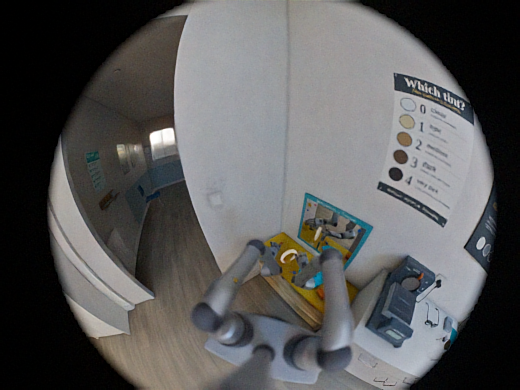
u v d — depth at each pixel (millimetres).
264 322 410
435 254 260
